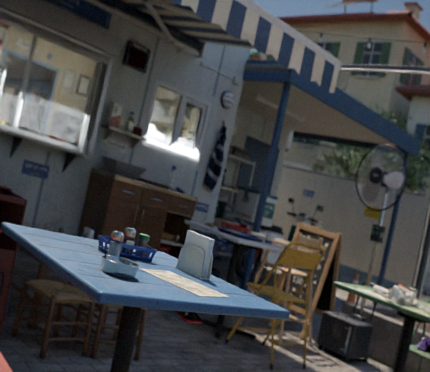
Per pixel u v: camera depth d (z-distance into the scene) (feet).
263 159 34.073
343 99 23.702
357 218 35.081
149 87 20.149
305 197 38.516
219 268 28.080
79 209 18.851
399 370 9.776
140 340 10.622
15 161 17.028
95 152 18.986
